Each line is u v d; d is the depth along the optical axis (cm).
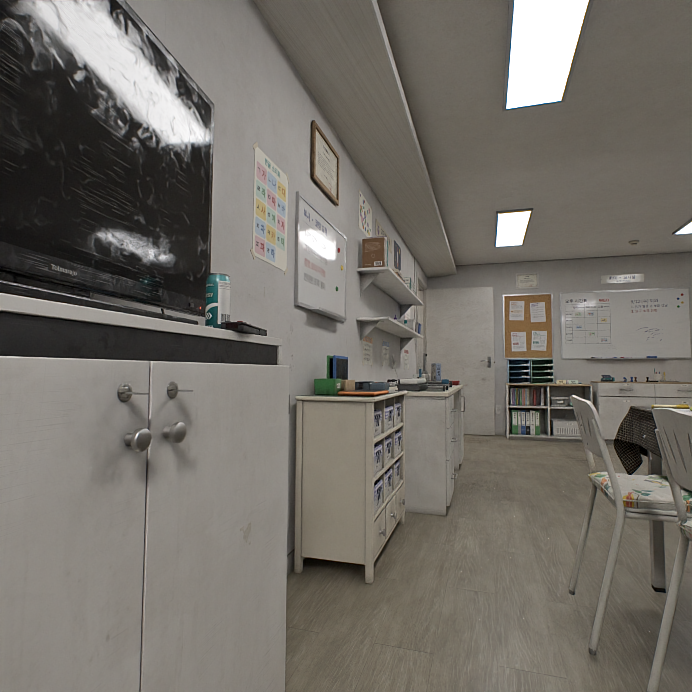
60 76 69.6
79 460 51.9
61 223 69.6
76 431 51.5
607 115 273.3
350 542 190.6
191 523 71.4
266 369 96.2
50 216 67.7
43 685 47.4
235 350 89.0
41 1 66.3
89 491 53.1
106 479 55.5
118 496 57.3
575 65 229.1
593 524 261.6
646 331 587.1
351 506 191.3
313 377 227.2
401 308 456.8
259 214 174.2
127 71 84.4
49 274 67.5
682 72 233.8
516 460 450.4
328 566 202.9
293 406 203.4
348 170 289.3
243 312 162.3
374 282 343.8
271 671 97.0
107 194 79.2
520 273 634.8
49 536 48.2
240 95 161.8
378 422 204.6
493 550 222.4
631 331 592.1
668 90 248.8
